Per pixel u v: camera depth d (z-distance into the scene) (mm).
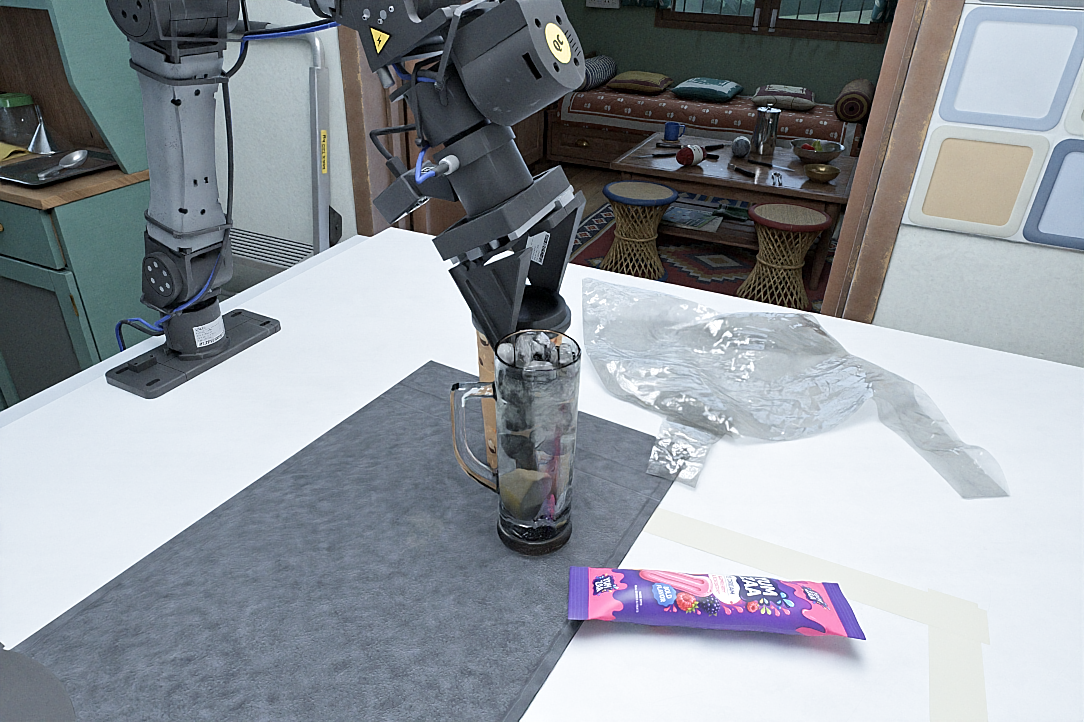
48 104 1816
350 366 819
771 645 508
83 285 1575
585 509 617
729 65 4659
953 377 835
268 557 560
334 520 597
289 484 635
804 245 2771
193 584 535
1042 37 947
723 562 575
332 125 1495
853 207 1269
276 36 629
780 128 4004
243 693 460
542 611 522
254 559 558
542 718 455
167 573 543
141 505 613
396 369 816
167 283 739
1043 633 523
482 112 491
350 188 1548
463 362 834
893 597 548
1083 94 954
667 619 500
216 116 1618
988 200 1054
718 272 3259
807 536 603
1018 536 610
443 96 491
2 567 549
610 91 4634
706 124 4149
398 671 477
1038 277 1075
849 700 472
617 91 4641
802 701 470
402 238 1170
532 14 452
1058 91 964
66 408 732
